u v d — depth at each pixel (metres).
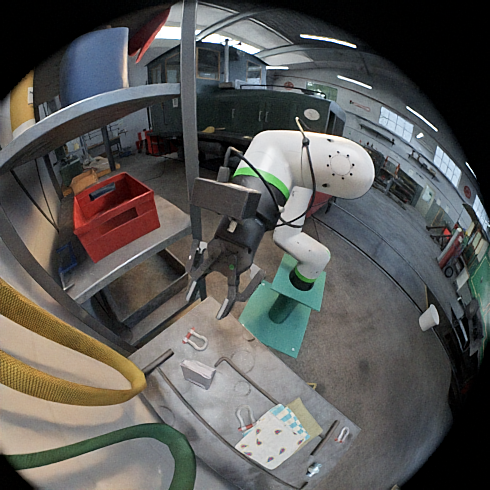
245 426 0.380
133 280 0.828
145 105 0.270
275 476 0.261
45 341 0.202
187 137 0.285
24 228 0.260
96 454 0.112
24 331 0.151
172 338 0.564
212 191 0.166
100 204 0.536
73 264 0.384
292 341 1.139
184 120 0.250
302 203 0.625
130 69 2.392
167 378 0.469
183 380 0.480
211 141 2.018
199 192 0.173
